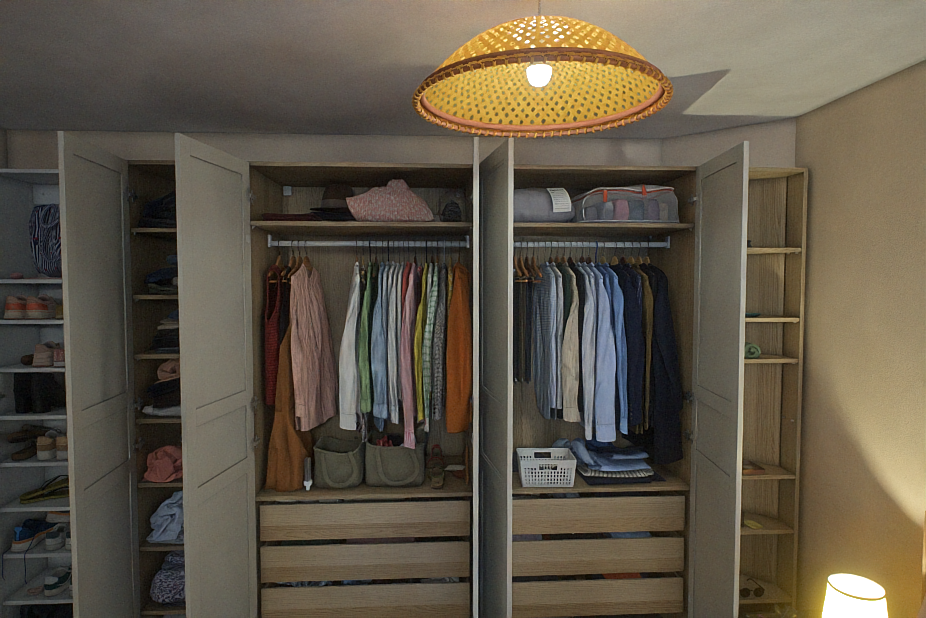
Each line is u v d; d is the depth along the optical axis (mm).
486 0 1608
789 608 2351
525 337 2845
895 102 2171
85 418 2108
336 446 2923
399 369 2638
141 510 2576
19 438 2789
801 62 2066
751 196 2877
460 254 3138
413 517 2638
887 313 2213
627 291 2690
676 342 2831
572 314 2637
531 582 2691
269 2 1620
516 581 2777
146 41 1883
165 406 2568
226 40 1876
